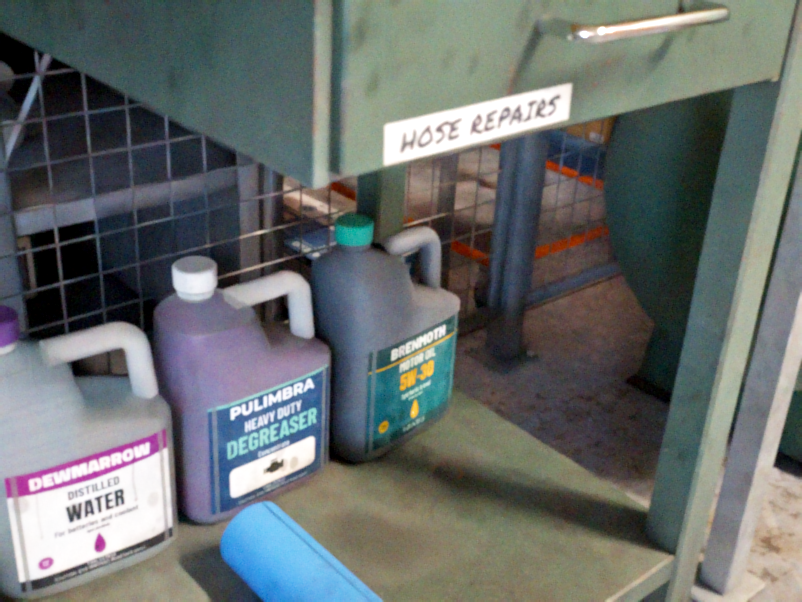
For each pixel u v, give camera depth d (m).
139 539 1.020
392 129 0.575
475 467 1.221
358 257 1.114
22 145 1.404
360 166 0.570
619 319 2.032
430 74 0.579
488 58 0.605
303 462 1.143
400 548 1.083
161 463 1.002
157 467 1.000
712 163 1.265
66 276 1.853
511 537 1.109
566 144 2.786
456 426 1.299
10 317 0.888
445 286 1.742
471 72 0.600
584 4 0.644
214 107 0.625
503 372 1.813
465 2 0.576
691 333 1.001
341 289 1.113
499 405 1.721
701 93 0.771
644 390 1.779
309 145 0.556
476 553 1.082
